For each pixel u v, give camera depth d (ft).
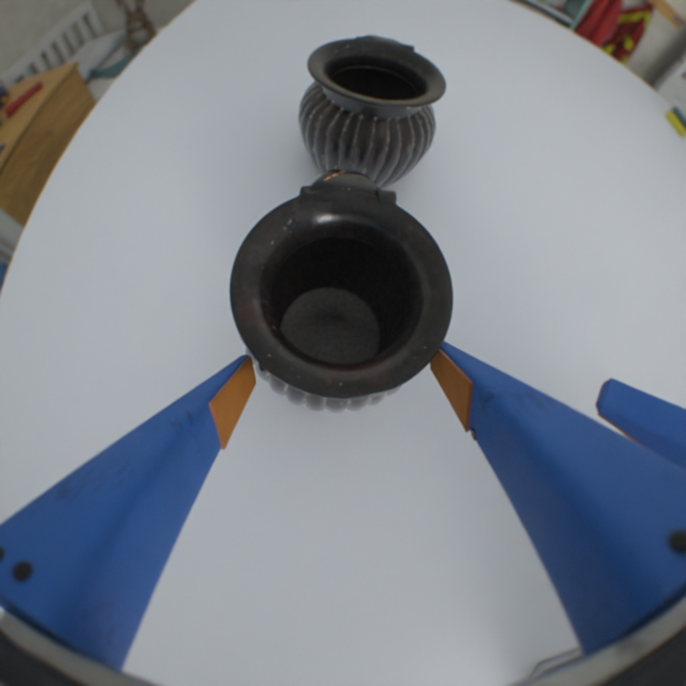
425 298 0.400
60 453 0.576
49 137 2.116
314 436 0.645
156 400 0.630
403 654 0.546
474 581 0.599
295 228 0.409
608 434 0.166
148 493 0.180
